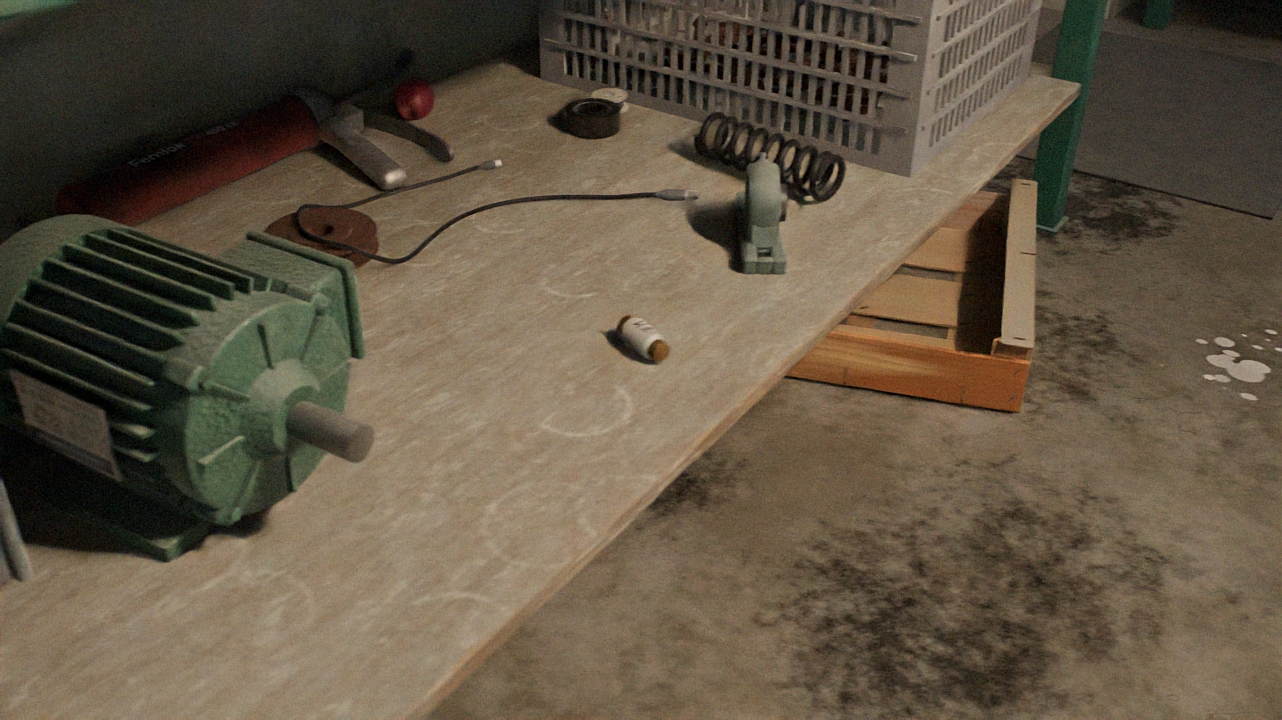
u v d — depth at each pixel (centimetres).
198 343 72.5
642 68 151.5
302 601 74.7
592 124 133.1
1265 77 209.1
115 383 74.2
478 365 96.6
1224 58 216.9
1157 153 181.7
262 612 73.9
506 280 108.0
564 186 124.1
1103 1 146.7
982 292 146.1
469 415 91.0
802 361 129.8
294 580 76.2
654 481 84.8
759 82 143.2
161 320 74.6
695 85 147.5
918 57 120.5
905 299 144.5
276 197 121.2
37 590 75.2
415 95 135.5
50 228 80.9
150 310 75.2
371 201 120.7
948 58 126.2
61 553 78.0
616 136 135.0
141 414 73.5
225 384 72.8
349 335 88.0
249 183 123.8
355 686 69.2
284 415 75.3
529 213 119.0
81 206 109.2
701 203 121.3
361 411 91.3
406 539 79.5
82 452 76.0
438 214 118.5
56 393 74.3
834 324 104.3
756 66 131.3
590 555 79.9
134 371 73.6
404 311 103.3
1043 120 140.6
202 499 74.6
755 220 110.2
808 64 146.3
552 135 135.0
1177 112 195.3
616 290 106.7
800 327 102.0
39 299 78.0
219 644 71.7
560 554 78.5
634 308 104.2
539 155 130.5
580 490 83.9
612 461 86.6
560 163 128.8
